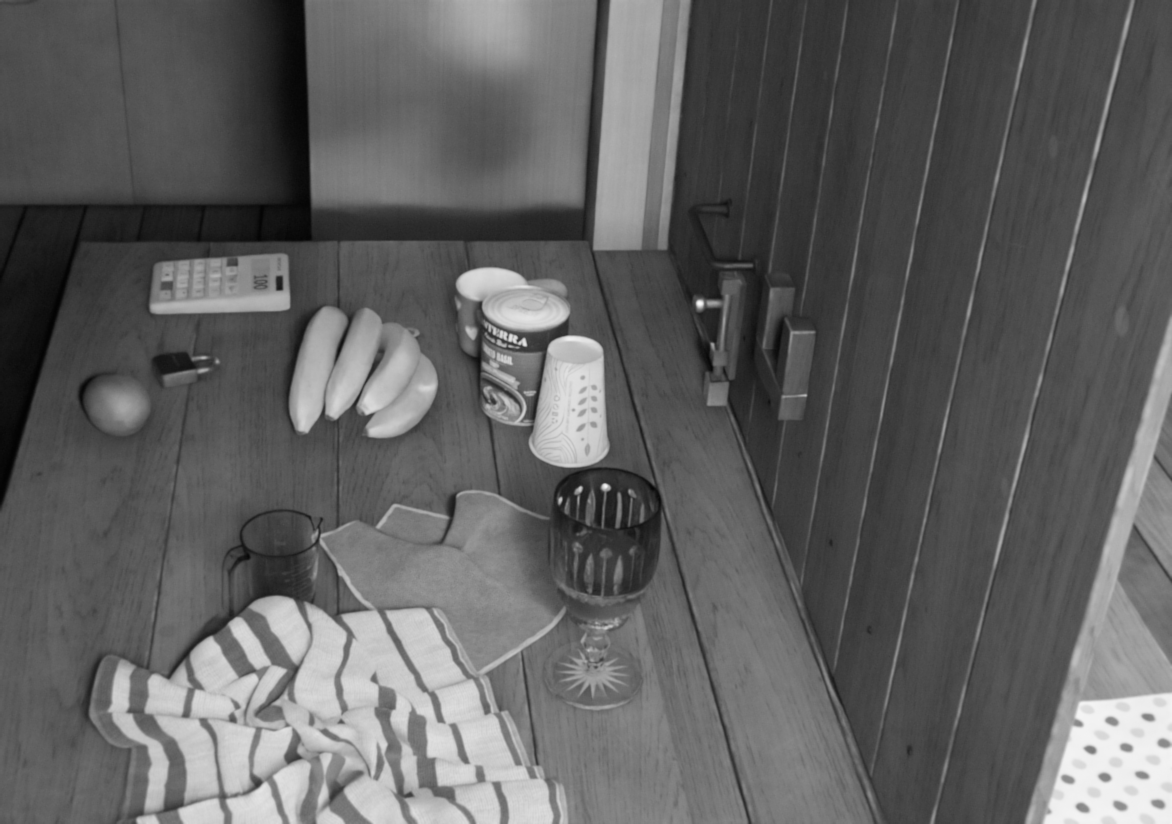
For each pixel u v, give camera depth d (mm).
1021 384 958
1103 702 1357
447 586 1417
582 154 2016
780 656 1383
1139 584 3055
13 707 1279
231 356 1740
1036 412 937
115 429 1572
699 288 1854
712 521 1540
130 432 1582
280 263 1879
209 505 1515
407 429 1626
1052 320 914
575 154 2015
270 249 1951
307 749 1237
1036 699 944
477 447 1622
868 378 1245
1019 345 960
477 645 1368
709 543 1511
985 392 1013
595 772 1257
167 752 1236
